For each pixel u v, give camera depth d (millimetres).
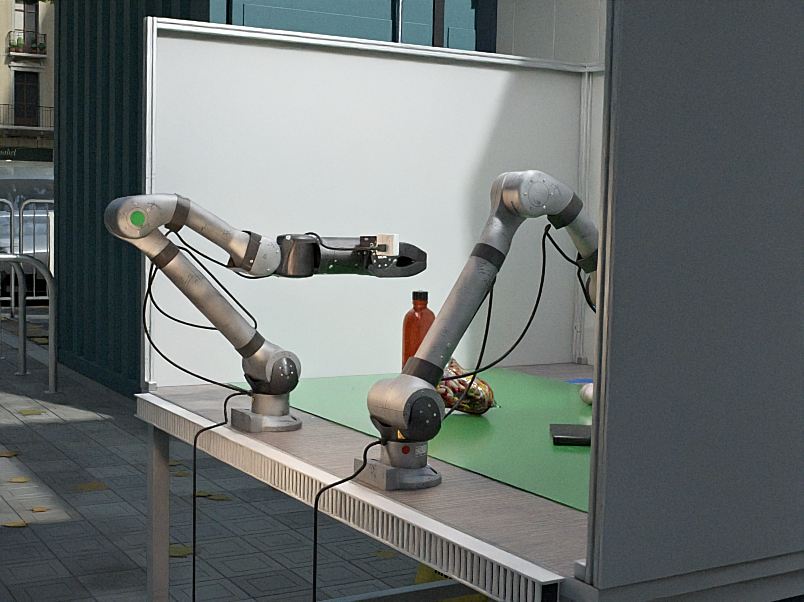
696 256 1197
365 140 2600
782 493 1293
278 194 2503
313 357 2577
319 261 1995
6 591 3285
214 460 5056
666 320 1182
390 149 2635
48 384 7044
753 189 1231
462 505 1493
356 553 3738
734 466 1250
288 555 3699
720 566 1253
